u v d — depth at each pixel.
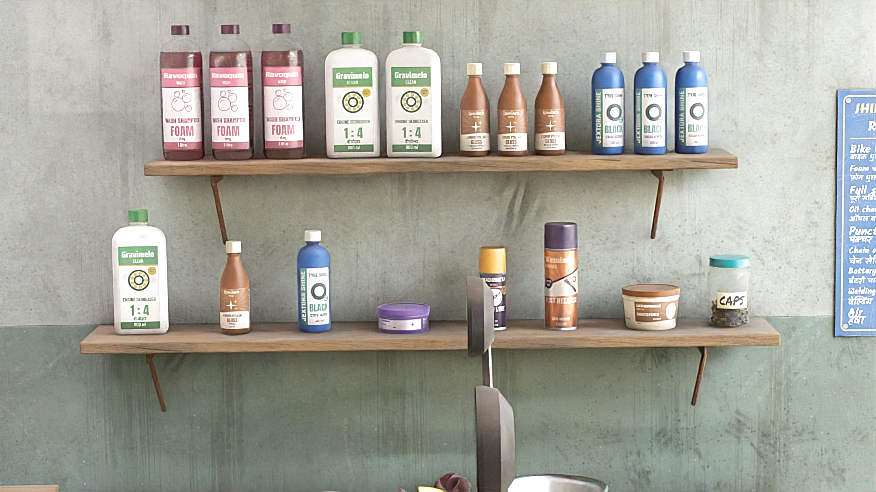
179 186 3.821
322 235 3.832
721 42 3.781
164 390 3.872
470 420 3.877
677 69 3.788
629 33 3.779
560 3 3.773
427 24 3.779
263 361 3.864
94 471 3.894
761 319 3.812
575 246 3.708
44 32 3.785
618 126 3.676
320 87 3.796
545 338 3.647
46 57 3.791
